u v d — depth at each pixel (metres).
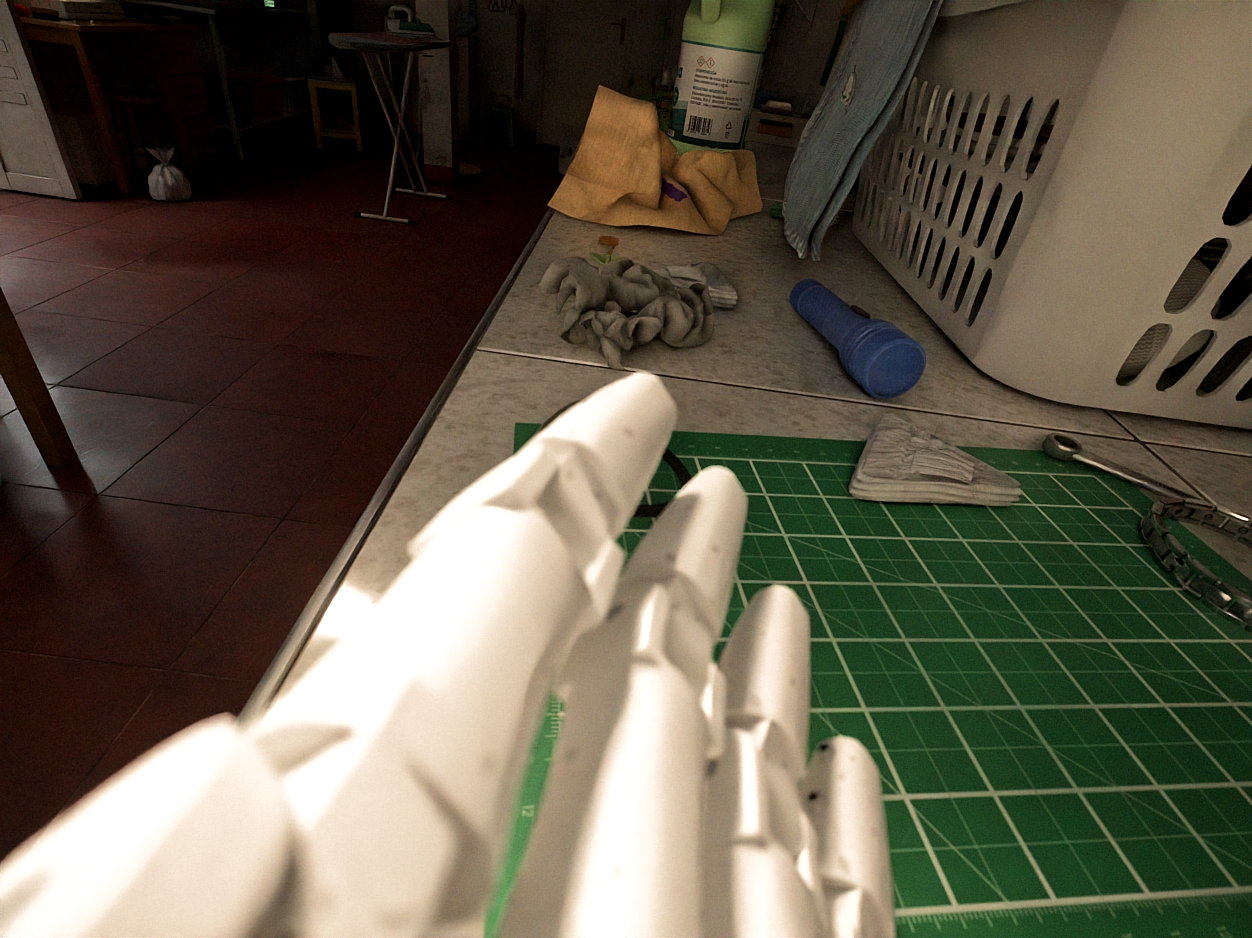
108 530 1.457
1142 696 0.200
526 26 5.646
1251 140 0.277
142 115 3.728
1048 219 0.336
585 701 0.057
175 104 3.684
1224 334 0.339
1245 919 0.149
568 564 0.052
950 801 0.164
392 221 3.617
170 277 2.626
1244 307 0.328
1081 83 0.310
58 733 1.073
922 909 0.142
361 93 6.028
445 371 2.264
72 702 1.120
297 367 2.159
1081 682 0.202
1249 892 0.154
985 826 0.160
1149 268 0.318
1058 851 0.157
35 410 1.512
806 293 0.432
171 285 2.564
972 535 0.259
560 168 5.211
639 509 0.229
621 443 0.072
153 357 2.096
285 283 2.721
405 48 3.118
